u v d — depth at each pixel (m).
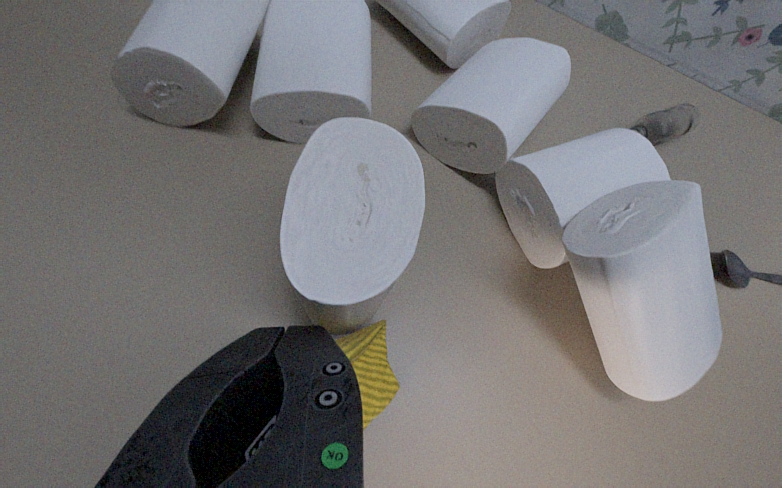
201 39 0.256
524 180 0.294
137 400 0.240
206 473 0.096
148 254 0.277
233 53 0.281
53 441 0.224
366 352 0.271
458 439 0.263
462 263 0.319
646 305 0.217
